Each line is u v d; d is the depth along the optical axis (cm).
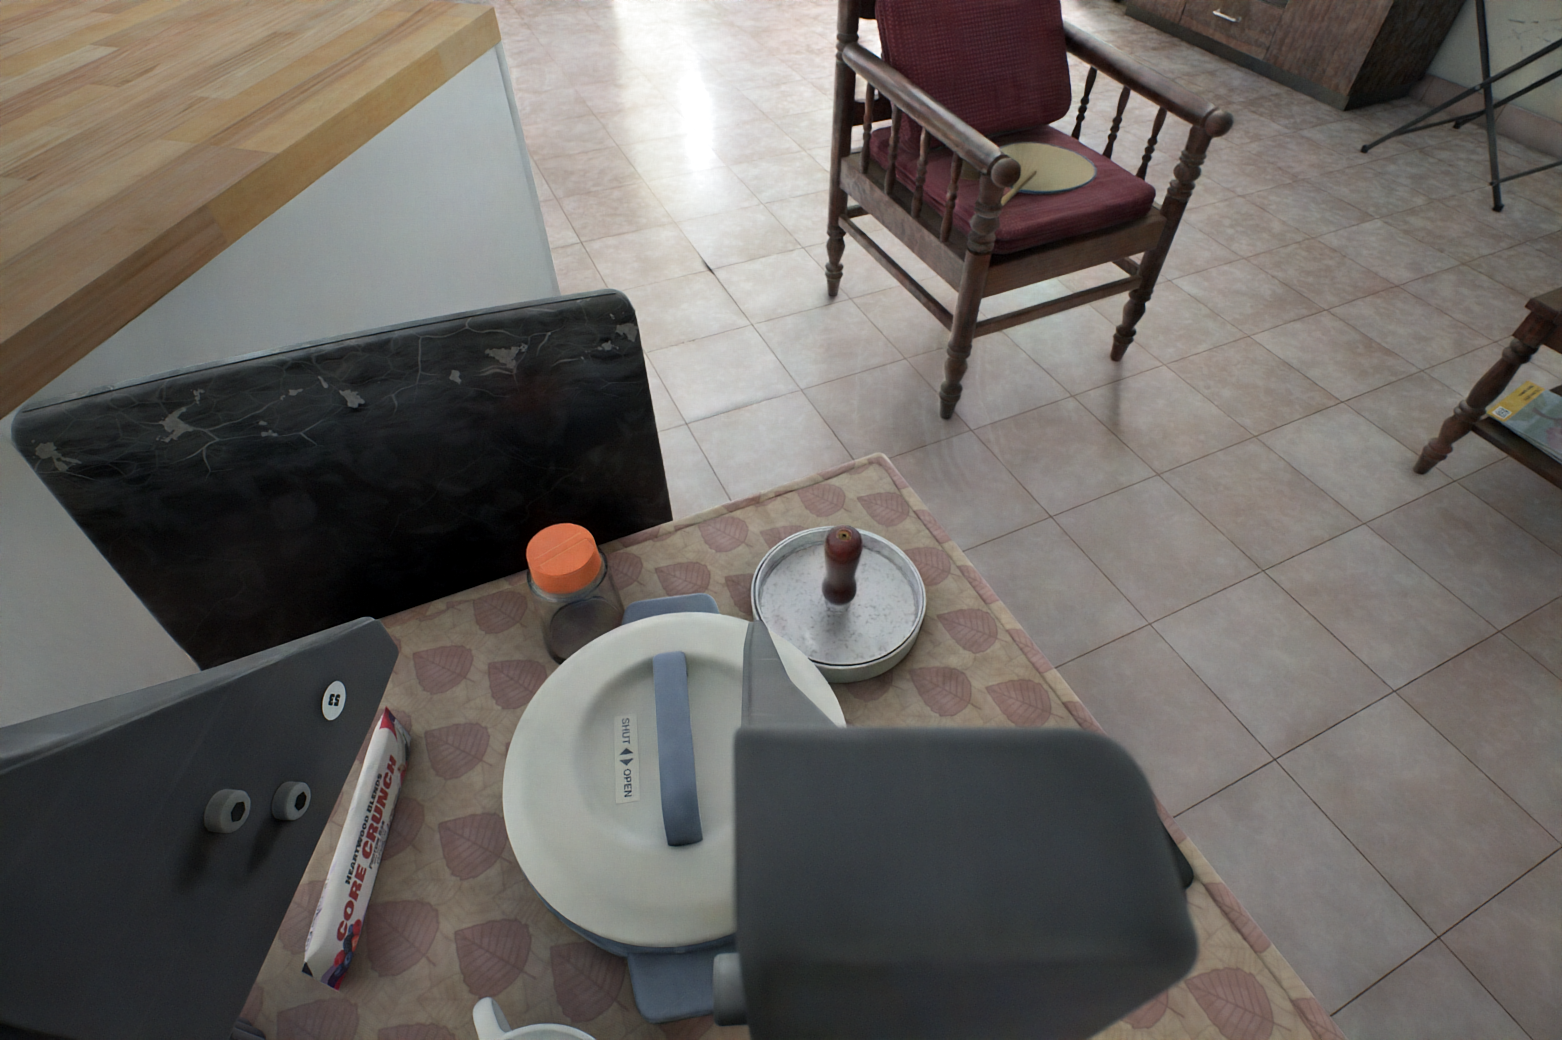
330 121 76.2
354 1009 43.0
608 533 68.9
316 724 13.0
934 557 64.8
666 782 40.0
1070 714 55.6
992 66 178.3
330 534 59.1
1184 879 47.4
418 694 55.7
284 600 60.8
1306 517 171.4
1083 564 161.6
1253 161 288.3
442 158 93.8
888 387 198.2
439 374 55.6
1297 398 198.3
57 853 8.6
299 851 12.7
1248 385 201.4
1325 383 202.5
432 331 54.5
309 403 53.4
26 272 57.4
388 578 63.4
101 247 59.9
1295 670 145.8
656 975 38.9
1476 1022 109.0
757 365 203.2
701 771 43.6
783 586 61.4
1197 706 140.5
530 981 44.1
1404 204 268.3
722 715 45.9
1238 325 219.0
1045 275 171.1
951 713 55.5
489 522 63.8
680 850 40.1
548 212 253.8
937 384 199.4
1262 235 252.5
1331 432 190.0
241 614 60.1
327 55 86.8
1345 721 139.1
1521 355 155.7
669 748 41.2
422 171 90.6
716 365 202.9
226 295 67.9
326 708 13.2
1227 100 326.2
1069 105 188.4
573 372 58.8
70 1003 8.8
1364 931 116.4
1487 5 300.4
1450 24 310.1
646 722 45.5
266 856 11.9
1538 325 150.9
